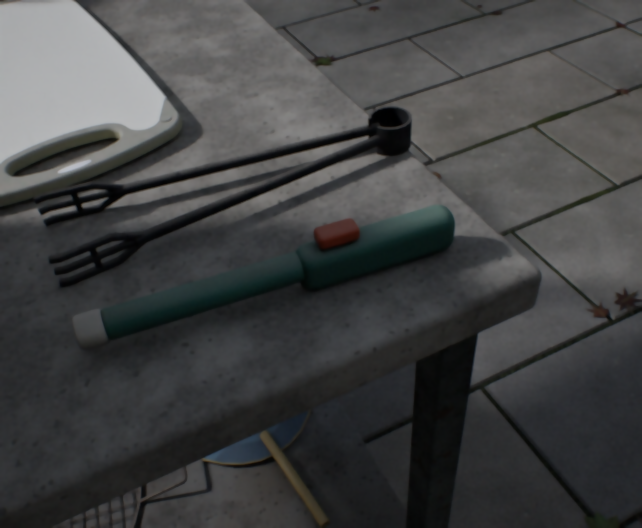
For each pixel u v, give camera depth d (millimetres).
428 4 2306
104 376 382
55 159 545
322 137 511
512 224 1474
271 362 381
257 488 813
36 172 533
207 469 836
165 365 385
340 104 576
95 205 488
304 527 775
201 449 370
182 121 573
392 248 412
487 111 1803
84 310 421
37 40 677
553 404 1140
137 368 385
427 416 537
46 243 470
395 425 1137
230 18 715
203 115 578
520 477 1049
